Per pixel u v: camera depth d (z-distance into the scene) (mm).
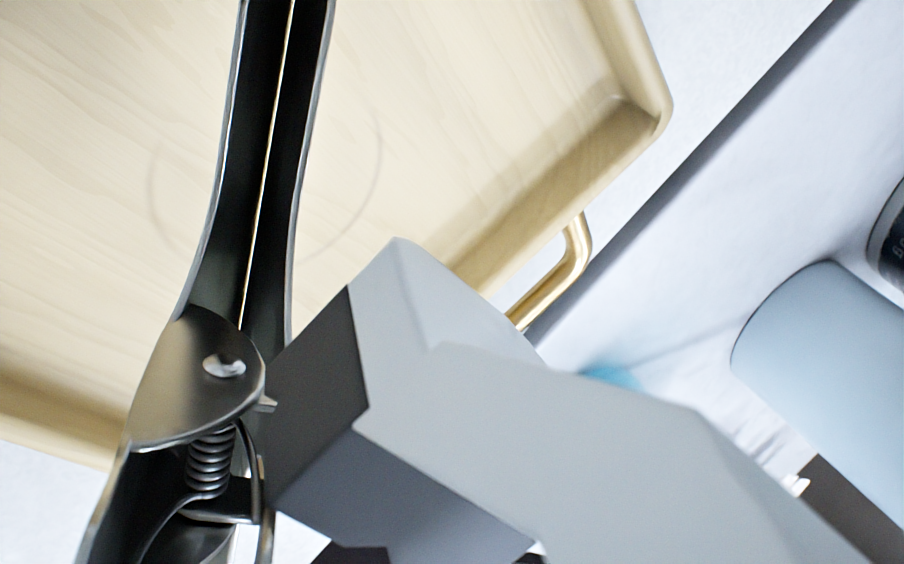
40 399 182
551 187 232
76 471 219
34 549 228
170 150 170
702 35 249
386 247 58
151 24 153
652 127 226
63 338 184
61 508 225
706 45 253
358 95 187
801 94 298
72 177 162
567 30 209
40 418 177
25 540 225
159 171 172
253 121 77
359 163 199
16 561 228
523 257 228
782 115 299
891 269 405
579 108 229
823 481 2313
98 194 167
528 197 234
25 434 173
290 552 299
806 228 365
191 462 68
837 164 345
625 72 216
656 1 230
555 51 211
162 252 184
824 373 362
